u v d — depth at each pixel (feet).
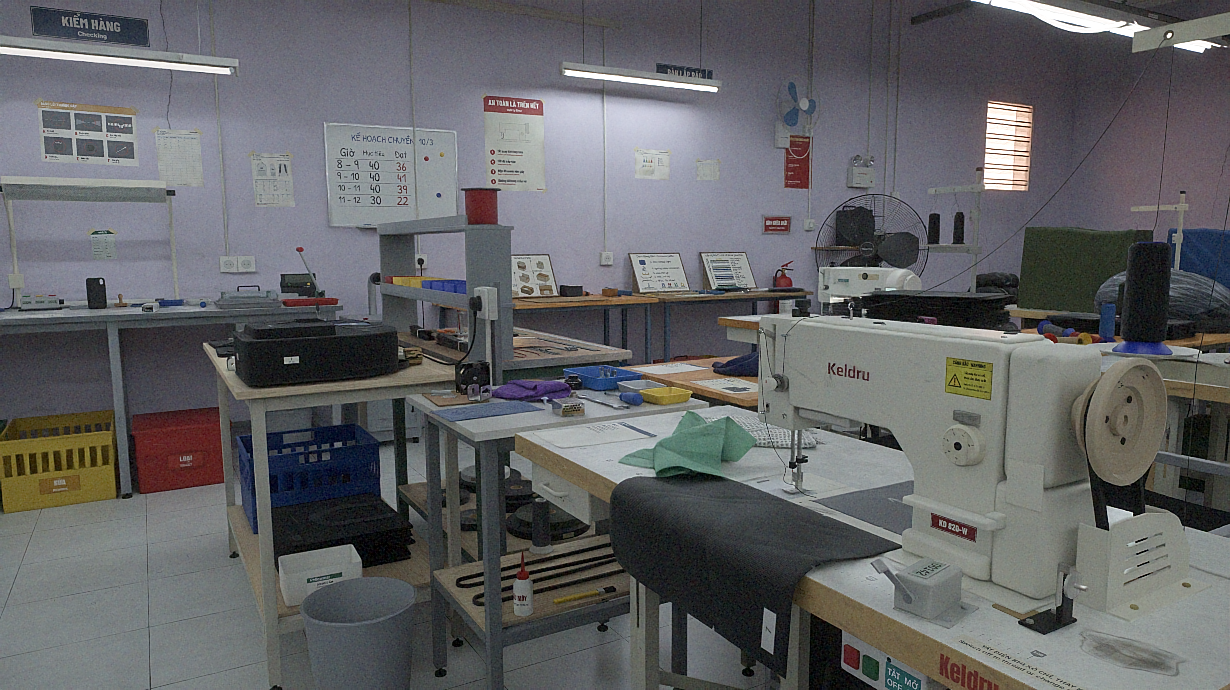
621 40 18.337
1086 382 2.816
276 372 6.468
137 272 14.074
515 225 17.528
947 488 3.107
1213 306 11.011
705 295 17.910
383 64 15.774
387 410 15.051
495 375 7.577
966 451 2.961
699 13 19.310
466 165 16.832
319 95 15.249
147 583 9.081
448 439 7.328
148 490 12.400
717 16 19.579
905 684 2.724
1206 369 3.264
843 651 2.965
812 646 5.994
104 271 13.828
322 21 15.135
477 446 5.753
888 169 23.088
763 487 4.153
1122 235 13.860
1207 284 11.337
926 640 2.581
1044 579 2.800
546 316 18.140
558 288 18.215
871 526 3.569
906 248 14.236
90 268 13.722
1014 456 2.869
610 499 4.203
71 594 8.804
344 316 15.444
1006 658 2.435
